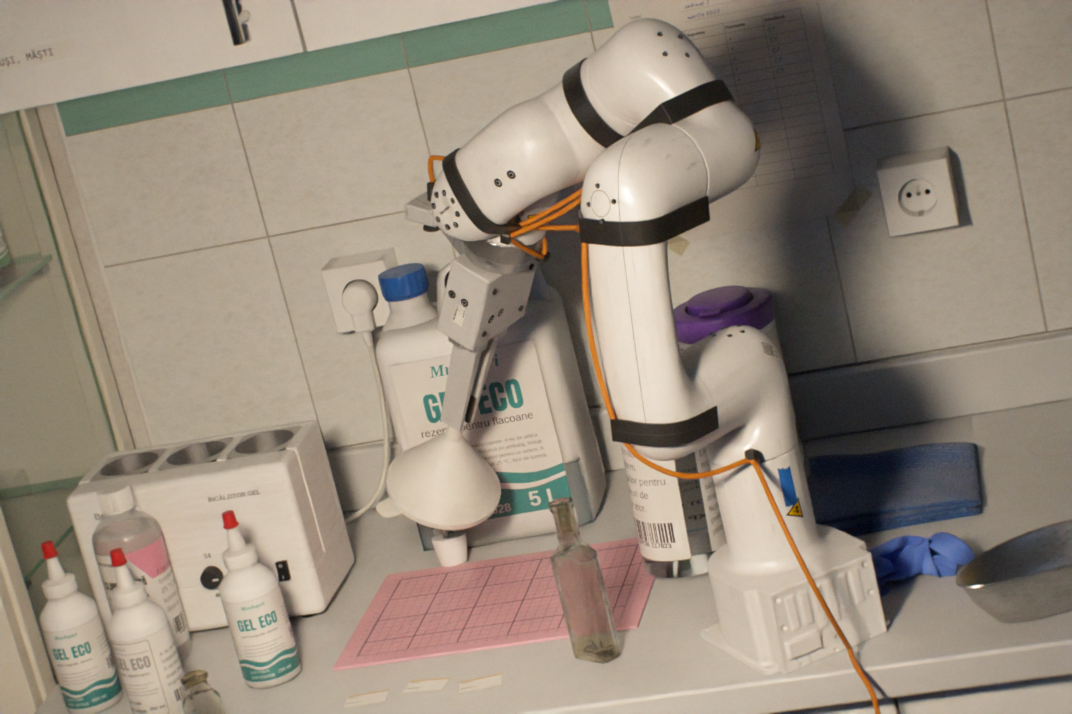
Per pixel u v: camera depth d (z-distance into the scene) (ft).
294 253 9.232
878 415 8.966
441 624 8.204
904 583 7.684
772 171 8.798
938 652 7.179
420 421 8.684
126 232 9.327
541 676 7.661
